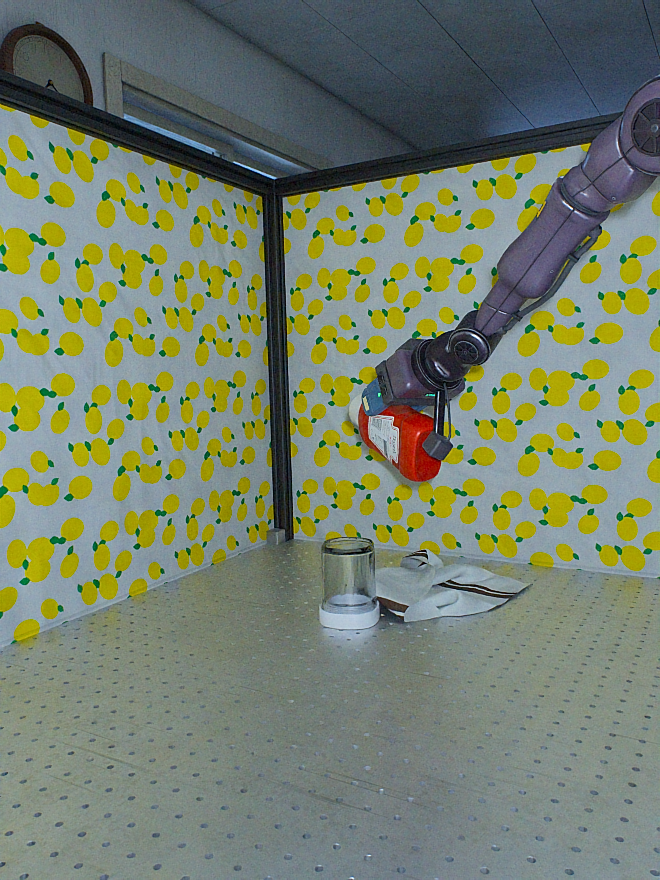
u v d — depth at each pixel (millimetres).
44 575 952
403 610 951
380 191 1278
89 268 1006
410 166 1214
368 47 2549
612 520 1136
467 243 1208
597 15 2364
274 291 1377
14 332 903
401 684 760
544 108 3197
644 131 536
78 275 990
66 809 555
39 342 937
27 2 1726
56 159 953
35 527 938
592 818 526
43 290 940
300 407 1408
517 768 594
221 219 1263
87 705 732
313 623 953
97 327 1022
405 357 842
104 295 1032
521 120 3343
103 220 1027
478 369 1221
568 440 1158
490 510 1235
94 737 666
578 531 1164
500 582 1094
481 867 477
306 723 681
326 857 491
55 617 970
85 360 1004
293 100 2726
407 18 2348
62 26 1815
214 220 1246
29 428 926
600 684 747
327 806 549
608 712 686
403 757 616
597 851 490
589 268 1115
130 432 1083
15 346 905
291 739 652
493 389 1211
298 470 1426
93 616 1007
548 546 1191
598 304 1114
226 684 772
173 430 1167
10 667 835
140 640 909
